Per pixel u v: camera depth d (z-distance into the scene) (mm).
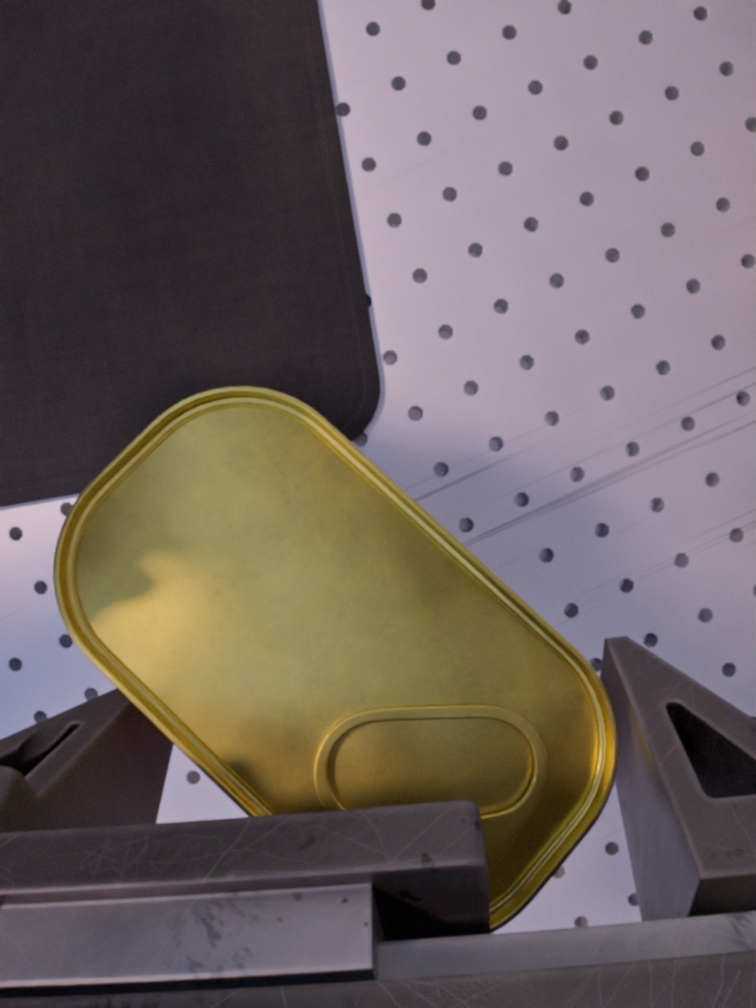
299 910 69
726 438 283
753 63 277
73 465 287
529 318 283
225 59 279
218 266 282
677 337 282
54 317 285
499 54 279
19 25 281
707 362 282
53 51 281
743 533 285
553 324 283
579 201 281
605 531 291
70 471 287
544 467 286
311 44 278
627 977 59
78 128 282
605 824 291
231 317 283
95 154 282
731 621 286
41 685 295
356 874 69
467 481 287
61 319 285
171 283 283
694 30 277
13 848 75
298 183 280
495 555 288
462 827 72
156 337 284
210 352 284
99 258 284
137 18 279
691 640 287
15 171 283
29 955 68
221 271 283
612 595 287
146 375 285
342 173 280
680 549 286
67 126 282
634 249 281
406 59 280
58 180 283
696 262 281
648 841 110
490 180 282
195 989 67
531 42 279
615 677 121
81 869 72
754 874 88
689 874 92
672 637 287
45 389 286
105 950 68
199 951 67
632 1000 57
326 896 70
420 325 285
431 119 281
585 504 286
